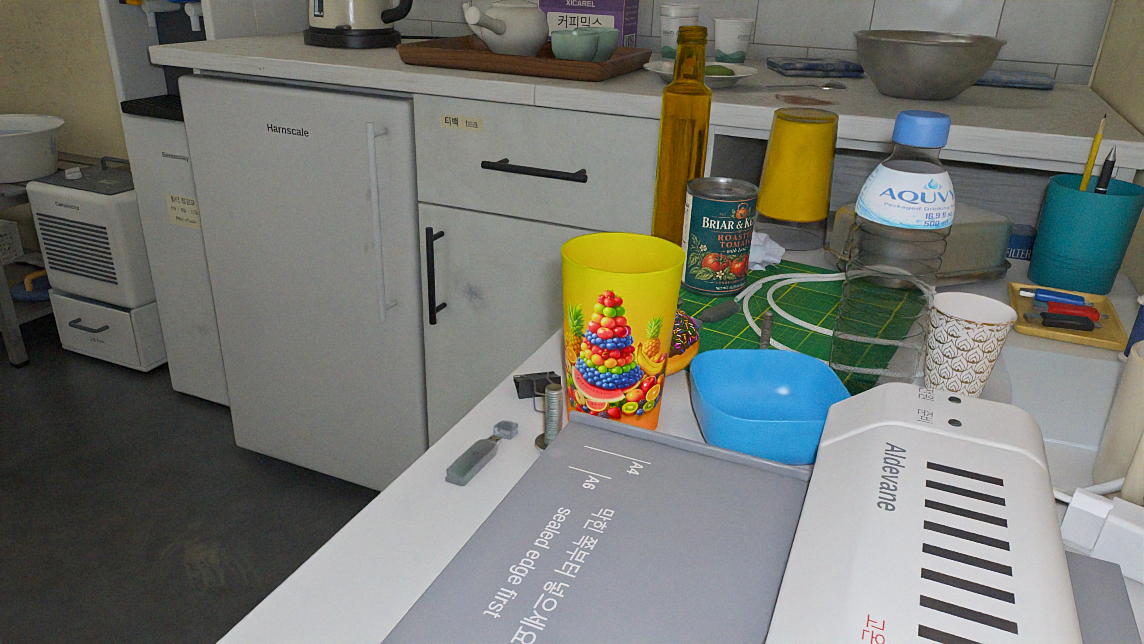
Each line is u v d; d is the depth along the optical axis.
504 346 1.370
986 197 1.440
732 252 0.761
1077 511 0.450
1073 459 0.547
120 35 1.701
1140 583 0.439
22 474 1.721
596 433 0.483
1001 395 0.626
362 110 1.313
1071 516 0.453
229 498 1.667
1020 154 0.945
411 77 1.233
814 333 0.713
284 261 1.504
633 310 0.500
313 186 1.411
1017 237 1.279
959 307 0.629
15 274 2.417
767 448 0.503
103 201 1.935
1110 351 0.705
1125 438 0.487
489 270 1.325
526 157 1.223
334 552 0.440
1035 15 1.324
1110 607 0.366
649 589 0.365
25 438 1.844
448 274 1.362
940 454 0.387
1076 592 0.374
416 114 1.273
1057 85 1.317
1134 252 0.898
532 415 0.577
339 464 1.648
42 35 2.269
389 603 0.407
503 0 1.356
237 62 1.357
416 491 0.492
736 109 1.056
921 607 0.294
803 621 0.304
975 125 0.961
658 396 0.548
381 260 1.360
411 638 0.335
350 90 1.385
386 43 1.519
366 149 1.338
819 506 0.375
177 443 1.843
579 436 0.479
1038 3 1.316
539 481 0.437
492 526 0.402
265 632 0.387
